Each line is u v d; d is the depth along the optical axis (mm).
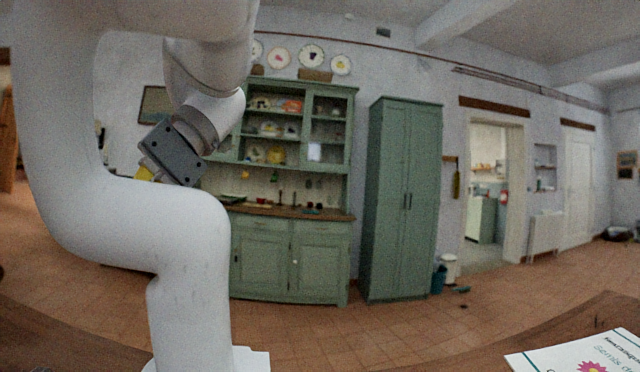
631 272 1823
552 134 3397
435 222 2286
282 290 1942
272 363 1150
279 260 1992
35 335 143
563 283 2055
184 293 146
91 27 105
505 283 2361
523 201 3084
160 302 140
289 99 2650
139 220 143
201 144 297
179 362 131
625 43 2265
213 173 2398
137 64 2380
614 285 1679
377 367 1202
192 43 227
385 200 2227
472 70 3207
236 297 1908
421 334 1572
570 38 2640
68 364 137
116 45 2339
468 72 3187
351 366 1207
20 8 67
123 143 2231
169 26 122
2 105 2402
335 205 2594
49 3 77
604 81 3583
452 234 2817
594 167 3572
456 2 2357
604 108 3862
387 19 2987
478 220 4253
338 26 2919
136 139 2276
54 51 92
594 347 230
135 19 110
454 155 2963
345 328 1665
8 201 1922
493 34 3029
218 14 125
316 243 2068
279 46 2721
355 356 1314
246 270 1915
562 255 2952
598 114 3830
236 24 140
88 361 158
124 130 2253
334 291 2025
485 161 4829
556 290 1938
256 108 2549
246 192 2440
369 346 1435
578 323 311
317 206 2558
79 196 123
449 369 273
